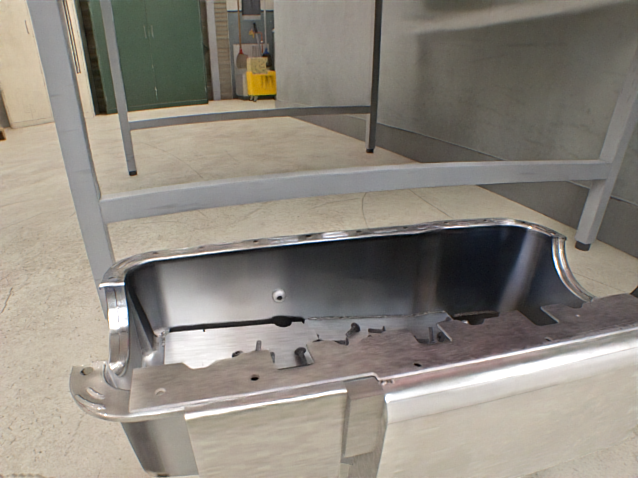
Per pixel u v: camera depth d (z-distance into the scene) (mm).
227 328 516
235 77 5283
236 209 1195
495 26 1151
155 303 485
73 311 739
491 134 1291
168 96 4675
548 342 302
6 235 1124
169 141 2383
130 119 3819
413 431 282
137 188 1463
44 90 4244
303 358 459
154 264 459
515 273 565
